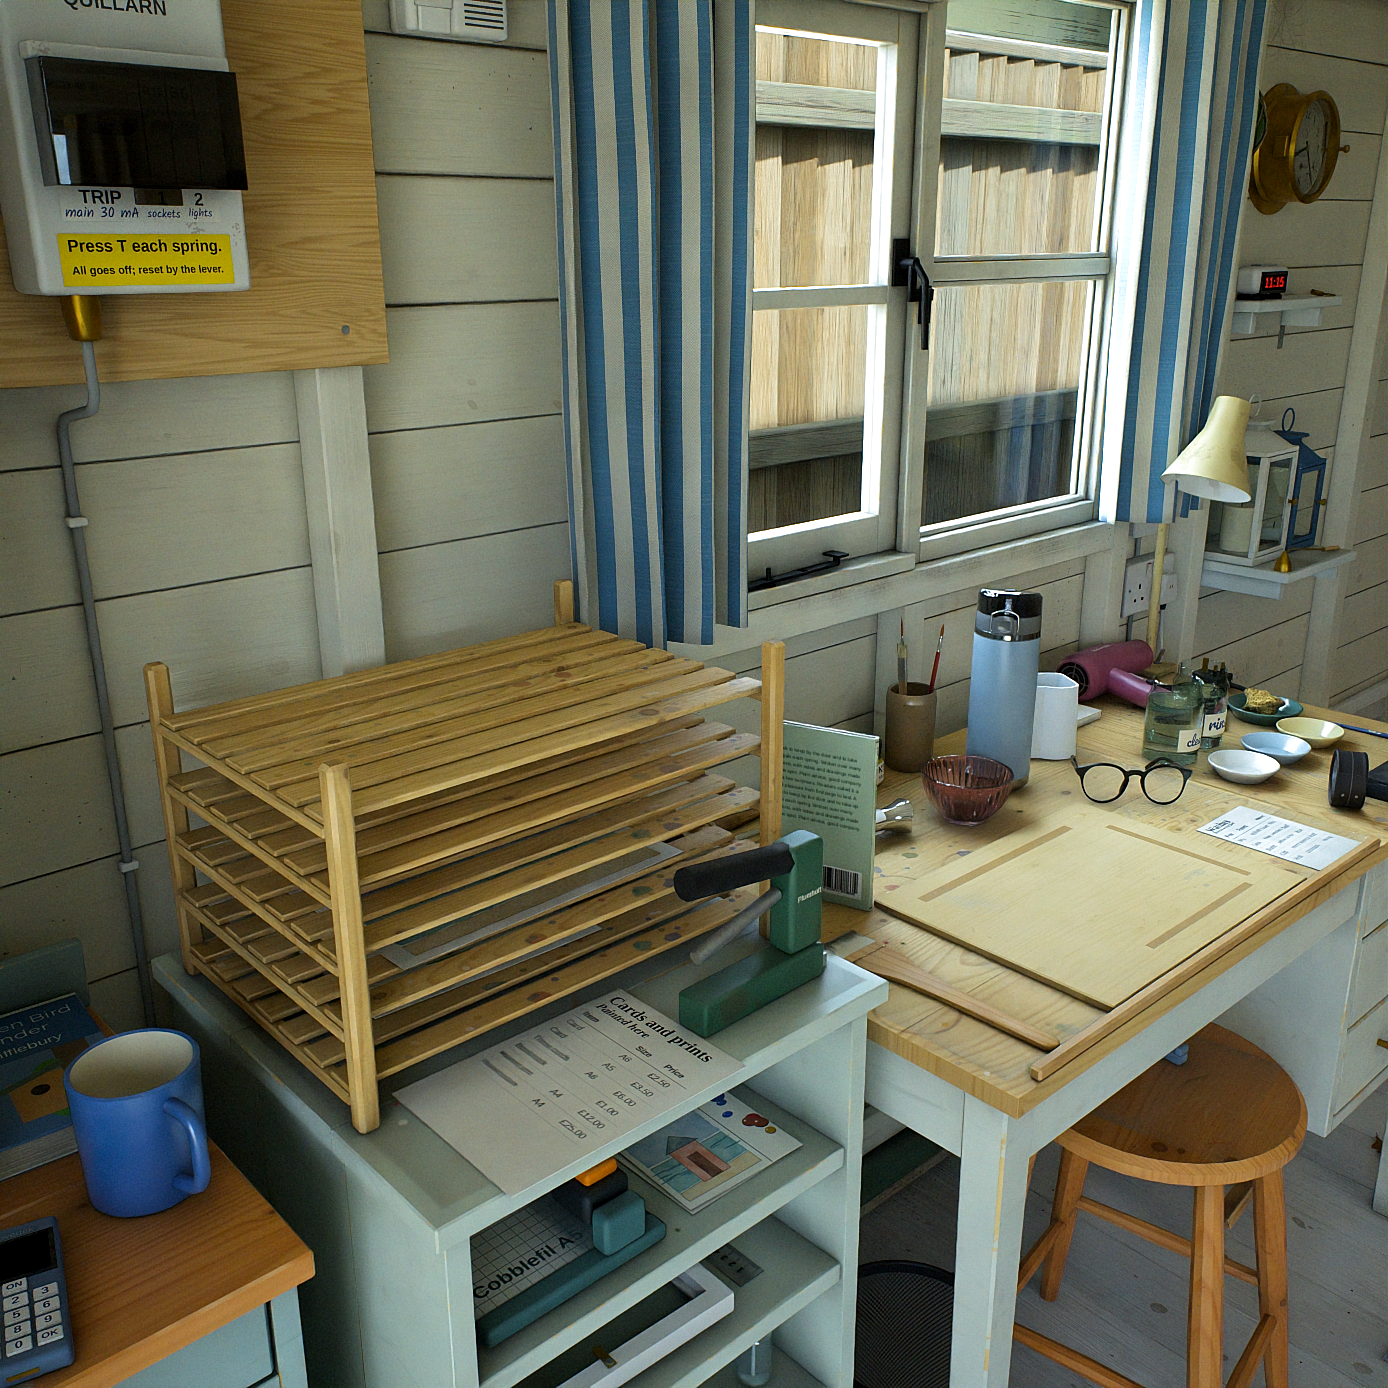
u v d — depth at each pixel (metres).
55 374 0.987
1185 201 1.827
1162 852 1.503
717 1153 1.139
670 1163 1.126
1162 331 1.883
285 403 1.172
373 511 1.204
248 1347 0.855
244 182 1.047
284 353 1.099
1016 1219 1.183
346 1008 0.893
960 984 1.256
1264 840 1.550
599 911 1.058
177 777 1.063
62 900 1.142
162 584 1.136
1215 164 1.853
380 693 1.101
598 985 1.105
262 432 1.164
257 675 1.213
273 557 1.197
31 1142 0.921
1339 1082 1.692
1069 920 1.354
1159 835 1.546
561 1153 0.901
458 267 1.255
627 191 1.213
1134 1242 1.982
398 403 1.245
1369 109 2.400
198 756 0.997
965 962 1.294
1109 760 1.792
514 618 1.391
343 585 1.200
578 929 1.036
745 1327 1.118
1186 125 1.801
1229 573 2.256
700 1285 1.125
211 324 1.054
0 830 1.094
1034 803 1.657
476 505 1.328
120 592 1.114
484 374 1.300
